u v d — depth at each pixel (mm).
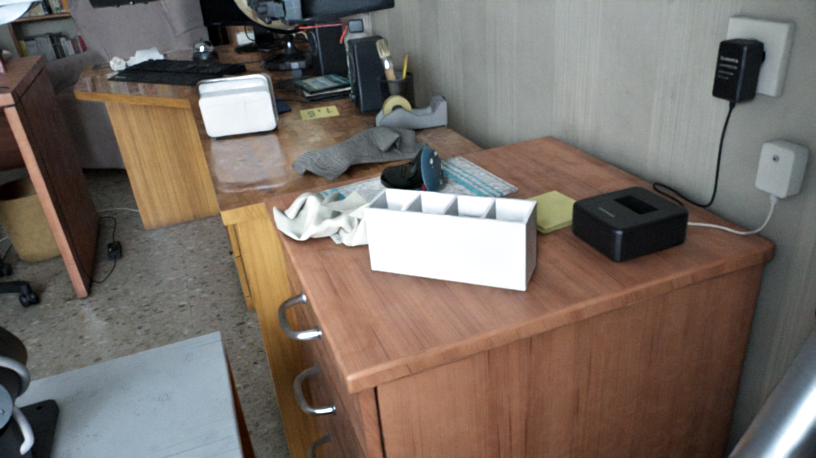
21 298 2195
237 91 1368
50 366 1899
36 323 2123
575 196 928
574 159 1059
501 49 1314
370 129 1221
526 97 1265
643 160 978
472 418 710
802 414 273
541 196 918
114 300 2214
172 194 2696
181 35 3365
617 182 959
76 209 2419
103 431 592
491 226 689
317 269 798
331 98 1633
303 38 2530
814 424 272
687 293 756
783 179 724
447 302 706
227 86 1381
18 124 1947
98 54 3531
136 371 670
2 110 2470
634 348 763
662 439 865
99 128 3193
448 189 981
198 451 559
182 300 2175
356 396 650
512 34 1258
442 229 715
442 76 1641
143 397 631
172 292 2229
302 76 1905
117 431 591
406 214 725
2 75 2173
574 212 804
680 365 811
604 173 995
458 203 759
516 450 761
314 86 1643
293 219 908
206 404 613
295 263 819
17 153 2550
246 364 1824
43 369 1889
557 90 1155
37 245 2503
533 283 726
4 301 2275
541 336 696
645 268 734
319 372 949
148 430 588
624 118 997
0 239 2767
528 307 684
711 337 810
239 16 2365
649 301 737
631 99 970
